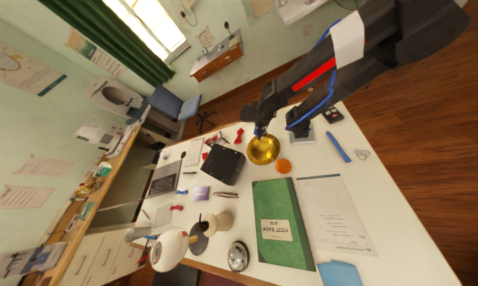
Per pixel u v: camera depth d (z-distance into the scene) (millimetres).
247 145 573
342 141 409
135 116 1787
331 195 360
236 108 1973
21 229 1111
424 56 173
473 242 576
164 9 1210
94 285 1096
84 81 1702
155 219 690
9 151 1141
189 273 700
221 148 501
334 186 366
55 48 1504
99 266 1145
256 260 379
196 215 566
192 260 480
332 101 285
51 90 1434
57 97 1461
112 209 1662
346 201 338
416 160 778
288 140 507
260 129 482
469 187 645
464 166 681
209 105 2409
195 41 1455
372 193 322
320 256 317
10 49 1259
